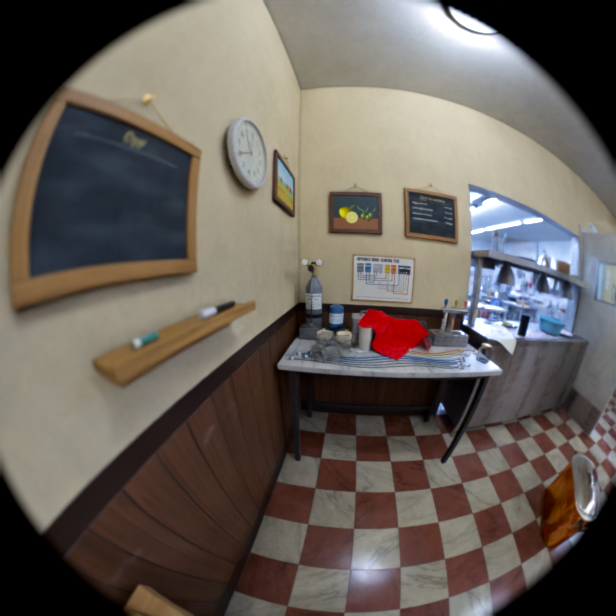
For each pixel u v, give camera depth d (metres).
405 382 1.444
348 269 1.287
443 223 1.054
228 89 0.278
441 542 0.445
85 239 0.127
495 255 0.875
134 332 0.241
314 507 0.809
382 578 0.343
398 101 0.795
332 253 1.275
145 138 0.154
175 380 0.335
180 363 0.353
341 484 0.960
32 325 0.068
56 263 0.092
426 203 1.040
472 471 0.825
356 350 1.032
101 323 0.178
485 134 0.698
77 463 0.092
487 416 1.054
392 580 0.319
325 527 0.681
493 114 0.541
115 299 0.201
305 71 0.660
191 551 0.222
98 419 0.154
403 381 1.445
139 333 0.252
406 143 0.930
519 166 0.694
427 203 1.039
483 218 3.297
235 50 0.183
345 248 1.250
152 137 0.166
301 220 1.244
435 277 1.185
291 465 1.111
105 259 0.167
